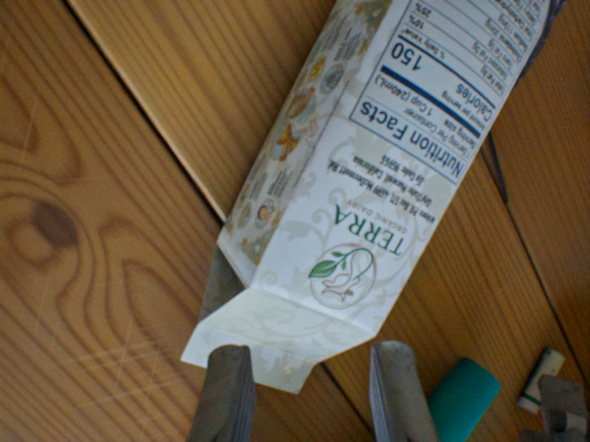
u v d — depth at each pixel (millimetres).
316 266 200
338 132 191
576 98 365
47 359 230
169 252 249
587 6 359
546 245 369
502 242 349
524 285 363
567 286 385
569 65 358
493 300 351
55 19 216
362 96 190
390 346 152
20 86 213
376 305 218
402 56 189
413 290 319
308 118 205
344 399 306
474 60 197
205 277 258
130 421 250
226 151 255
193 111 246
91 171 229
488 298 349
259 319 220
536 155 354
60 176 224
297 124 211
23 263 221
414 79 191
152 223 243
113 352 242
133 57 231
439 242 324
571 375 400
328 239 198
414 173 202
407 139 196
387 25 188
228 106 253
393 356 147
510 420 374
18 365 225
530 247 362
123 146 234
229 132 255
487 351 355
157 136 241
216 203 256
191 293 256
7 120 212
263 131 263
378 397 145
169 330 253
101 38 224
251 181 235
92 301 235
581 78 365
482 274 344
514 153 344
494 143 335
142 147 237
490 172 340
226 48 249
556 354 369
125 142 234
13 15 209
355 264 205
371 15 195
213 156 253
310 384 293
